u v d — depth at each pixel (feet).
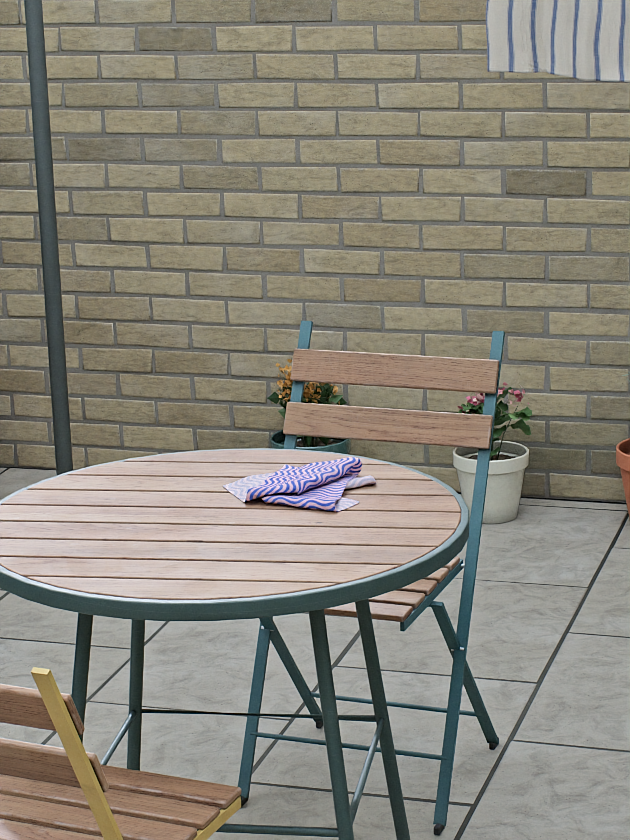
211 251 19.347
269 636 13.371
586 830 12.729
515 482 18.285
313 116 18.732
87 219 19.629
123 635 16.110
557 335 18.611
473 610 16.371
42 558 10.466
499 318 18.721
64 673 15.409
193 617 9.822
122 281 19.684
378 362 13.426
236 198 19.141
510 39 16.175
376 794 13.314
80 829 9.619
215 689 15.028
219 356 19.598
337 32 18.471
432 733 14.173
